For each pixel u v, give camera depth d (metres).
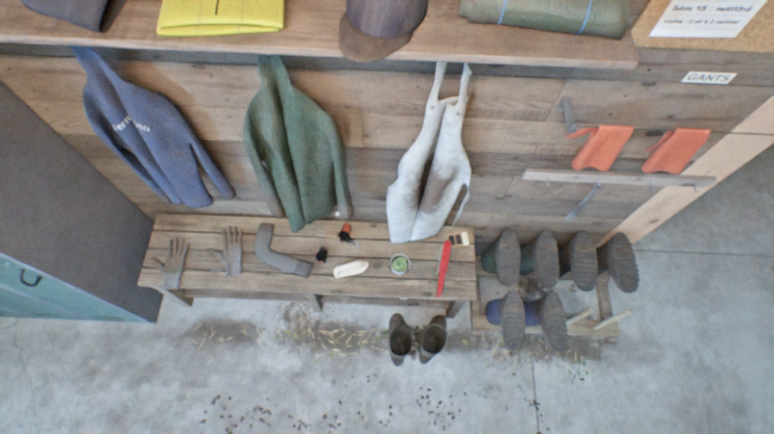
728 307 2.556
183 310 2.501
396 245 2.198
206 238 2.197
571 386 2.368
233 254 2.160
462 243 2.206
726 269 2.650
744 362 2.433
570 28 0.919
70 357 2.389
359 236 2.214
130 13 0.963
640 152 1.640
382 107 1.468
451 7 0.986
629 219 2.139
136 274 2.242
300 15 0.969
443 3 0.990
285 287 2.102
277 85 1.298
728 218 2.788
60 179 1.696
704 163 1.685
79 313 2.257
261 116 1.362
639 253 2.683
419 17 0.941
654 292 2.586
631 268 2.141
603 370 2.404
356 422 2.281
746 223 2.776
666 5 1.067
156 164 1.609
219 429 2.258
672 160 1.422
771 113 1.417
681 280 2.618
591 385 2.372
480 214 2.158
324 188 1.798
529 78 1.321
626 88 1.342
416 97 1.417
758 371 2.415
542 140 1.598
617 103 1.404
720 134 1.526
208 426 2.263
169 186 1.719
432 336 2.439
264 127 1.387
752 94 1.344
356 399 2.325
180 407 2.297
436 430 2.271
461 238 2.217
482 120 1.509
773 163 2.959
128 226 2.155
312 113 1.352
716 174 1.751
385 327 2.480
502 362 2.413
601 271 2.387
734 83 1.309
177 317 2.484
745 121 1.457
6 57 1.333
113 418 2.271
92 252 1.899
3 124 1.437
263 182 1.639
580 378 2.384
